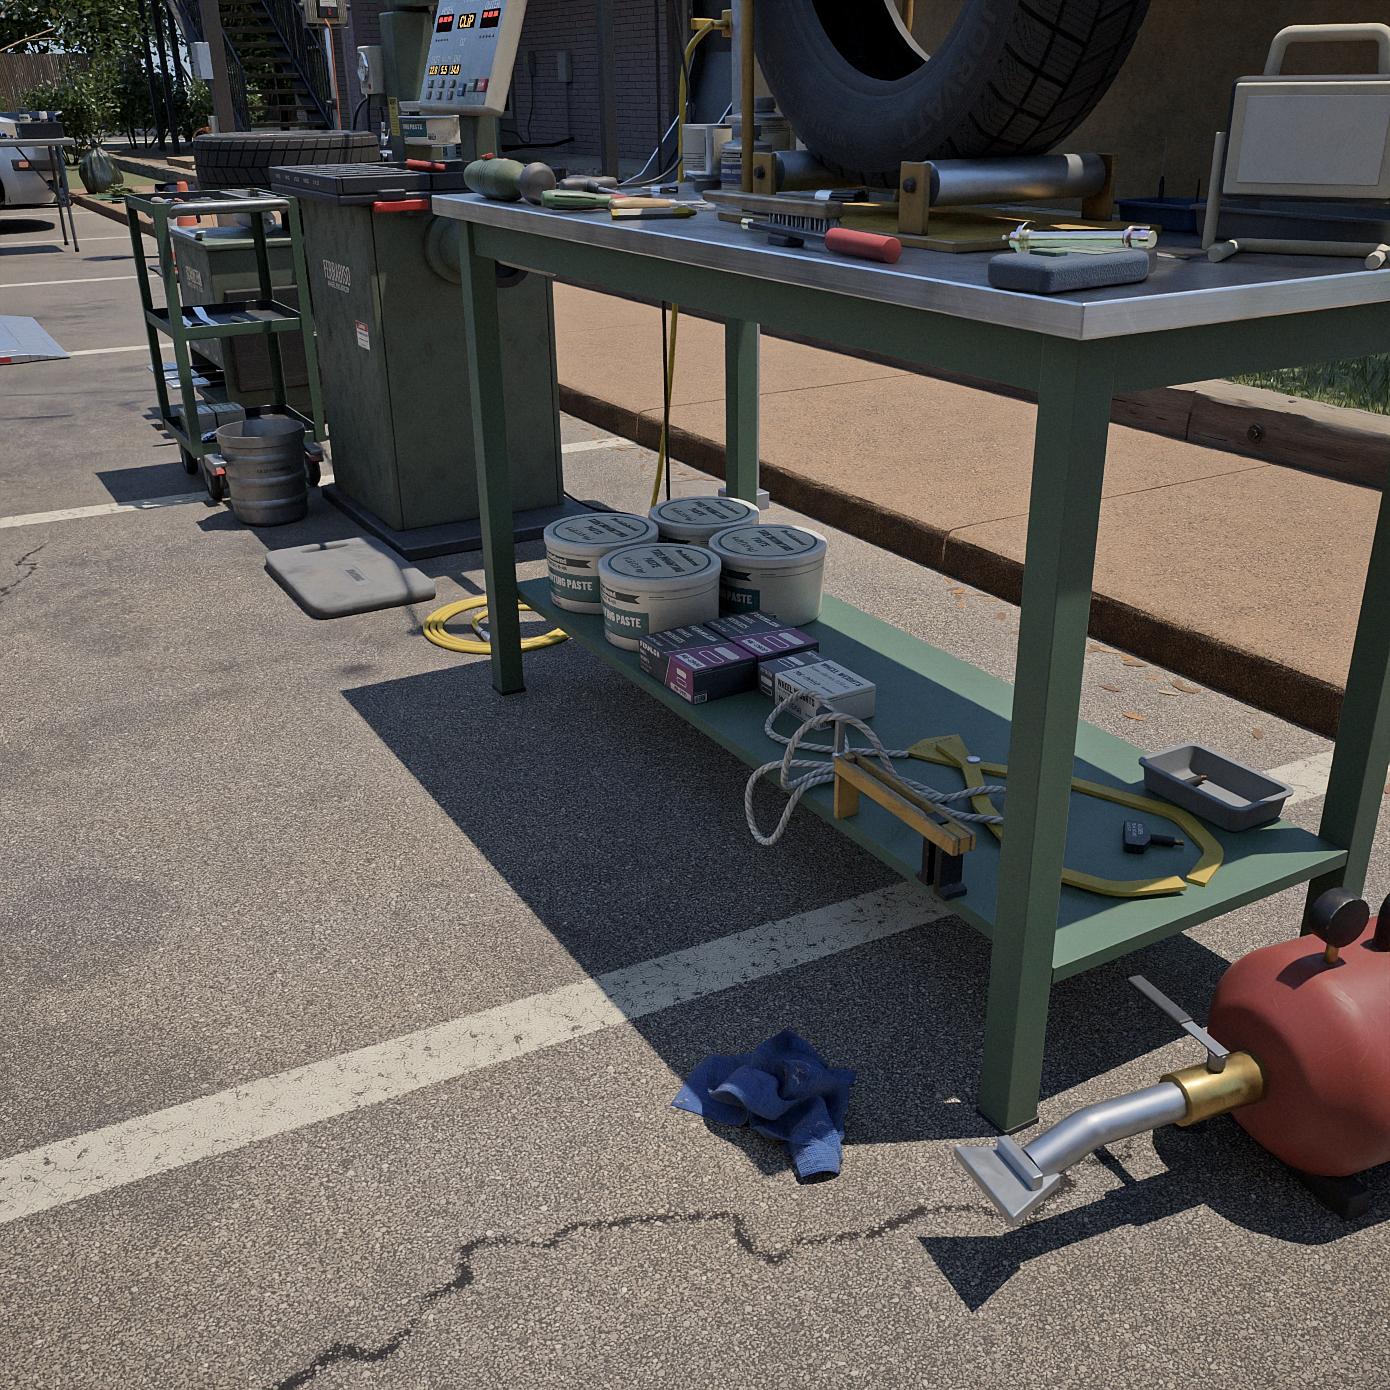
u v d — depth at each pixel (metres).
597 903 1.954
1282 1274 1.336
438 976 1.798
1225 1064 1.360
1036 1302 1.309
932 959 1.820
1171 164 1.742
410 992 1.767
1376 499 3.403
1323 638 2.569
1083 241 1.348
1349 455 3.550
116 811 2.220
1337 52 1.522
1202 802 1.731
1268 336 1.304
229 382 4.540
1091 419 1.212
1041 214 1.720
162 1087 1.605
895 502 3.434
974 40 1.425
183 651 2.847
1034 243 1.390
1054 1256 1.359
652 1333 1.281
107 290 7.973
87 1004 1.752
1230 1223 1.396
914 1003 1.734
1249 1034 1.389
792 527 2.467
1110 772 1.863
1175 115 1.721
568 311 6.370
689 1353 1.261
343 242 3.338
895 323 1.397
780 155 1.729
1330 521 3.240
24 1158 1.501
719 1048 1.658
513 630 2.585
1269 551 3.042
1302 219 1.441
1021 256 1.190
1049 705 1.312
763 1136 1.498
